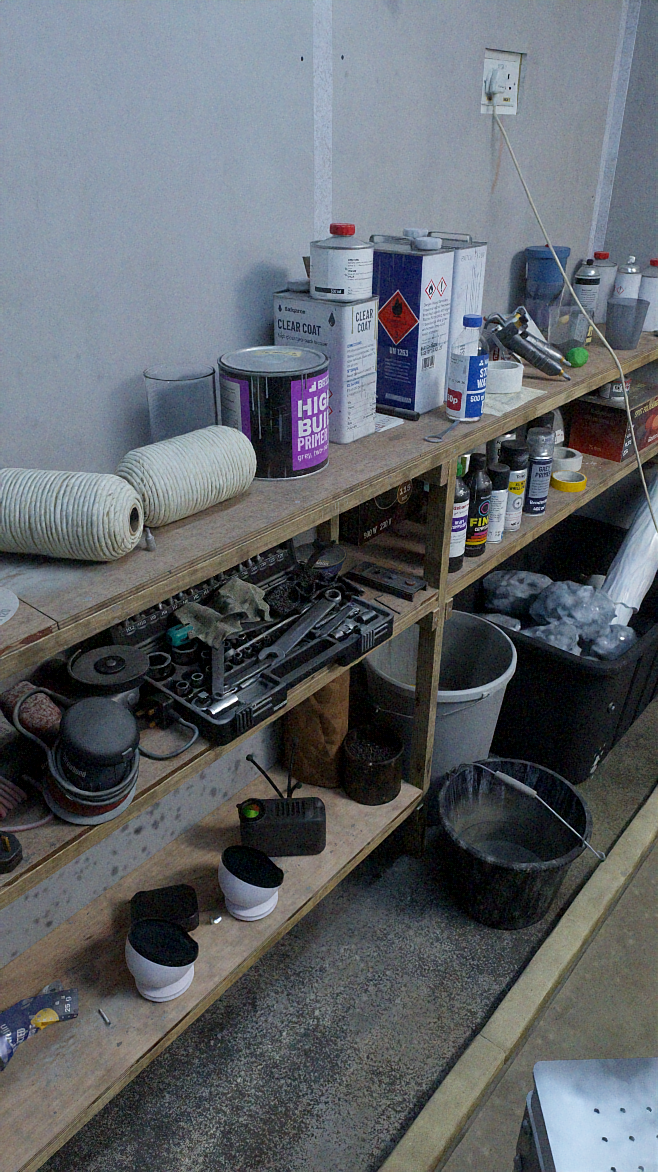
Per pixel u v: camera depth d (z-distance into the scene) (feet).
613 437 7.229
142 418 4.309
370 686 6.456
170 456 3.556
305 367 3.977
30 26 3.233
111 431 4.185
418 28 4.935
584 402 7.289
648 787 7.251
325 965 5.697
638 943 5.951
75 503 3.195
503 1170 4.638
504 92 5.756
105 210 3.752
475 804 6.390
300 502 3.953
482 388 4.915
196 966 4.847
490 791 6.387
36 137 3.399
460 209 5.881
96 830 3.526
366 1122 4.789
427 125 5.297
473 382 4.864
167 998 4.625
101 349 3.980
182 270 4.194
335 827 5.820
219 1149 4.655
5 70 3.217
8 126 3.298
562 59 6.262
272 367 4.024
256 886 4.924
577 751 6.981
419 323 4.845
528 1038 5.321
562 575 9.076
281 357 4.177
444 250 4.764
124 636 4.300
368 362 4.575
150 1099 4.896
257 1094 4.927
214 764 5.795
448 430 4.876
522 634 6.743
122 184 3.774
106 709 3.323
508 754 7.492
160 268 4.087
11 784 3.444
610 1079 2.554
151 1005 4.627
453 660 7.115
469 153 5.744
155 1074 5.027
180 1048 5.173
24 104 3.317
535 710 7.030
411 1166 4.486
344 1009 5.411
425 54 5.059
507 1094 5.011
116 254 3.871
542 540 8.668
